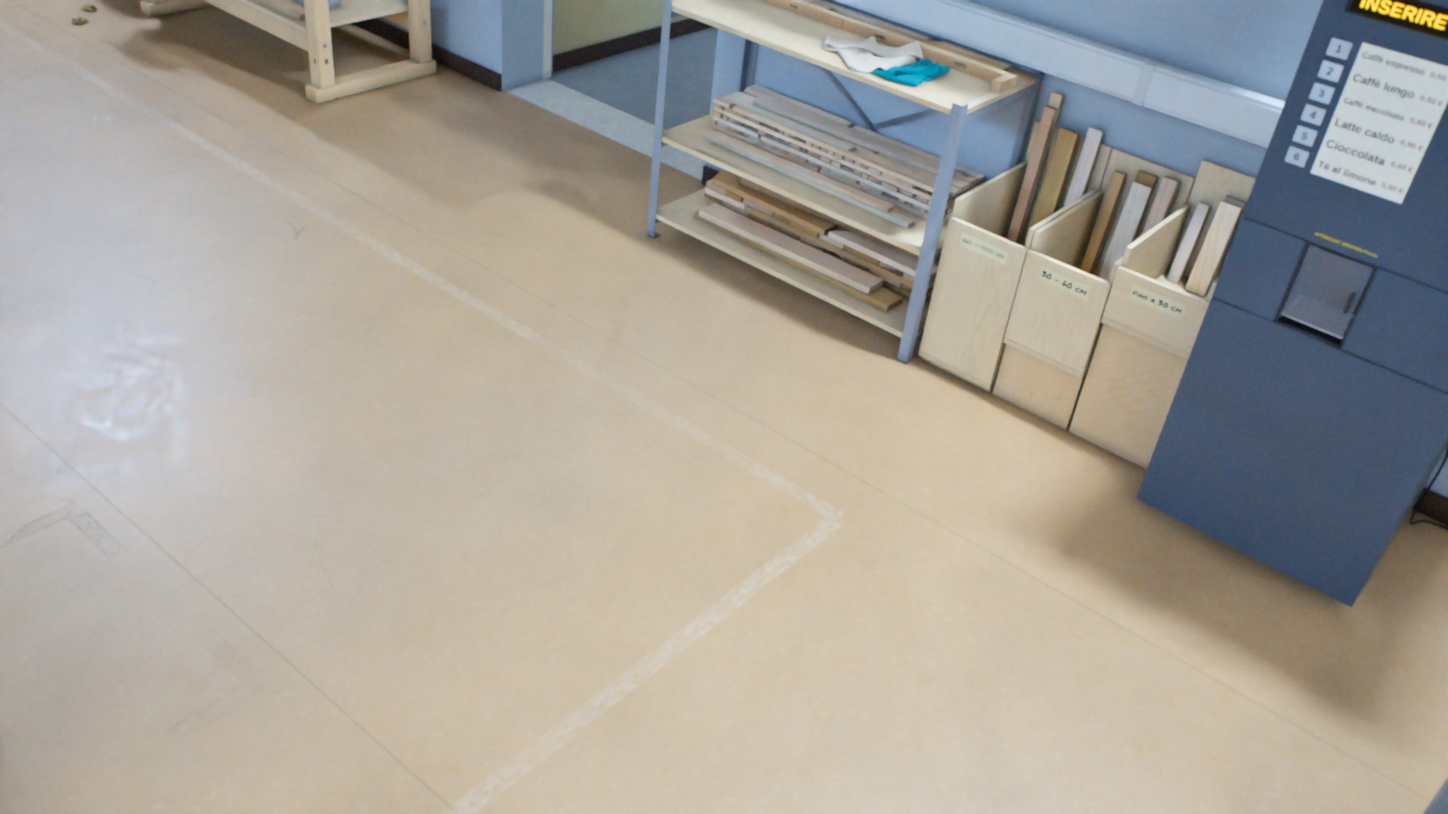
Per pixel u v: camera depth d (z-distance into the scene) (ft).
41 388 11.309
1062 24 12.311
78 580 9.416
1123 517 11.367
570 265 14.172
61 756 8.124
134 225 13.912
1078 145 12.656
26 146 15.231
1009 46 12.555
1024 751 8.983
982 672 9.586
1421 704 9.784
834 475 11.444
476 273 13.808
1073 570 10.685
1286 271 9.570
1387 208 8.925
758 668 9.383
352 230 14.327
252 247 13.777
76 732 8.290
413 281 13.528
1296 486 10.210
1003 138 13.226
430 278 13.617
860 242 13.869
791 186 13.420
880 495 11.269
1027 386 12.530
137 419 11.082
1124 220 12.485
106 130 15.823
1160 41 11.755
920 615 10.036
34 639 8.904
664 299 13.758
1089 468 11.944
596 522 10.568
